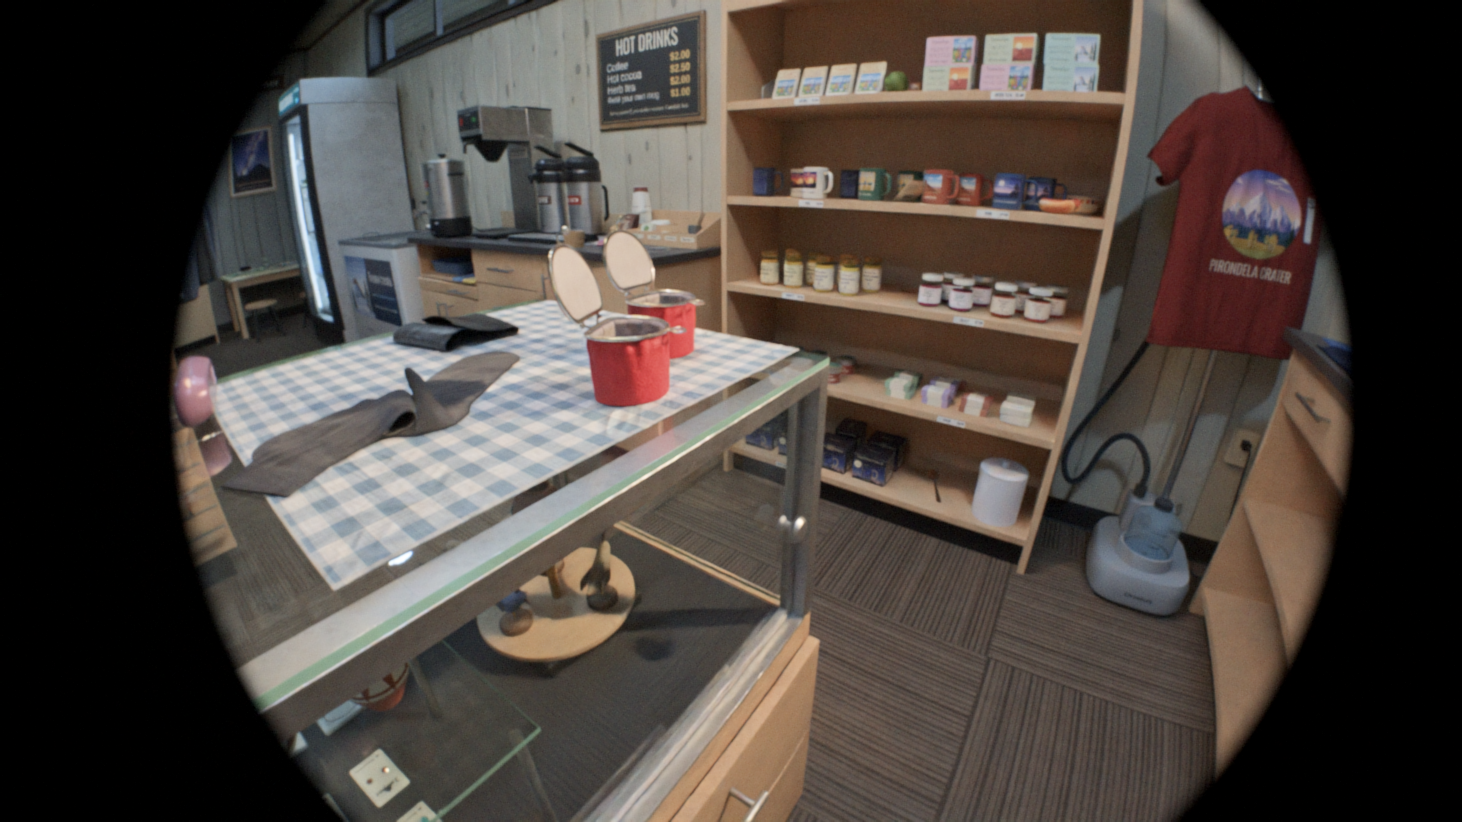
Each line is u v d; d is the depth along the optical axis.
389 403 0.402
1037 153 1.519
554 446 0.376
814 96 1.481
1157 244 1.437
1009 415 1.538
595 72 2.350
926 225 1.777
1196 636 1.326
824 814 0.947
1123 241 1.487
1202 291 1.206
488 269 2.206
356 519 0.283
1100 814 0.900
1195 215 1.144
